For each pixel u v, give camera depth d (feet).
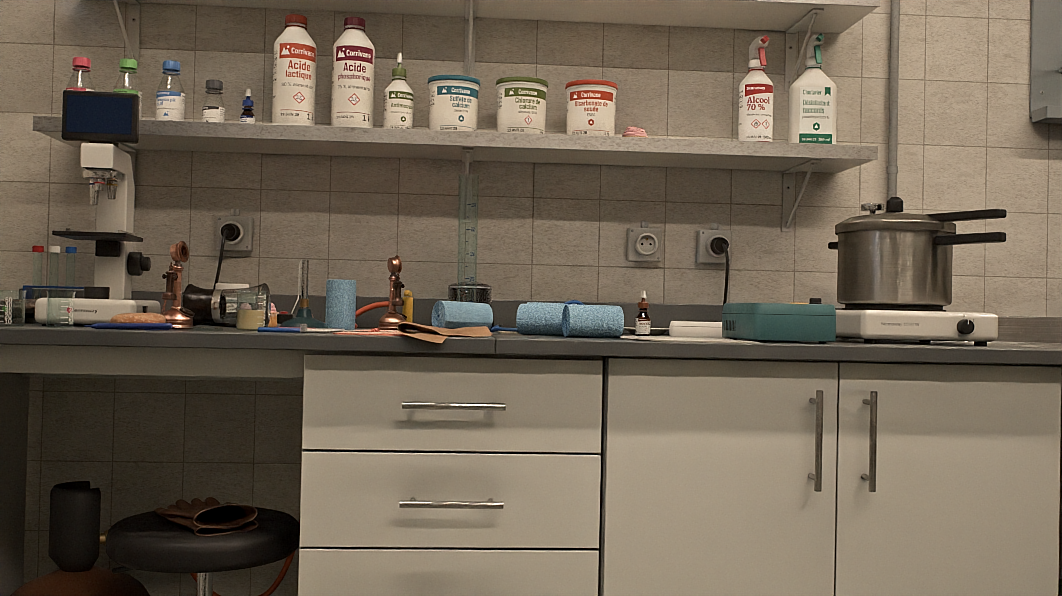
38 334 5.381
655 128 7.711
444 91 7.017
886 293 6.457
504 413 5.688
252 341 5.463
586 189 7.666
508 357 5.760
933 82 7.878
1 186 7.351
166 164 7.439
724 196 7.743
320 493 5.607
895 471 5.849
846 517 5.824
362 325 7.462
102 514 7.370
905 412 5.859
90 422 7.373
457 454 5.665
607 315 6.050
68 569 6.468
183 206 7.444
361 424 5.629
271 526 5.943
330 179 7.526
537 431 5.700
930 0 7.886
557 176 7.651
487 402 5.682
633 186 7.692
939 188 7.869
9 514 6.997
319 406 5.613
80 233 5.992
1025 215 7.917
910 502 5.853
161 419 7.410
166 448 7.410
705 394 5.774
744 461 5.785
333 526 5.609
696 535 5.758
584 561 5.709
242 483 7.446
